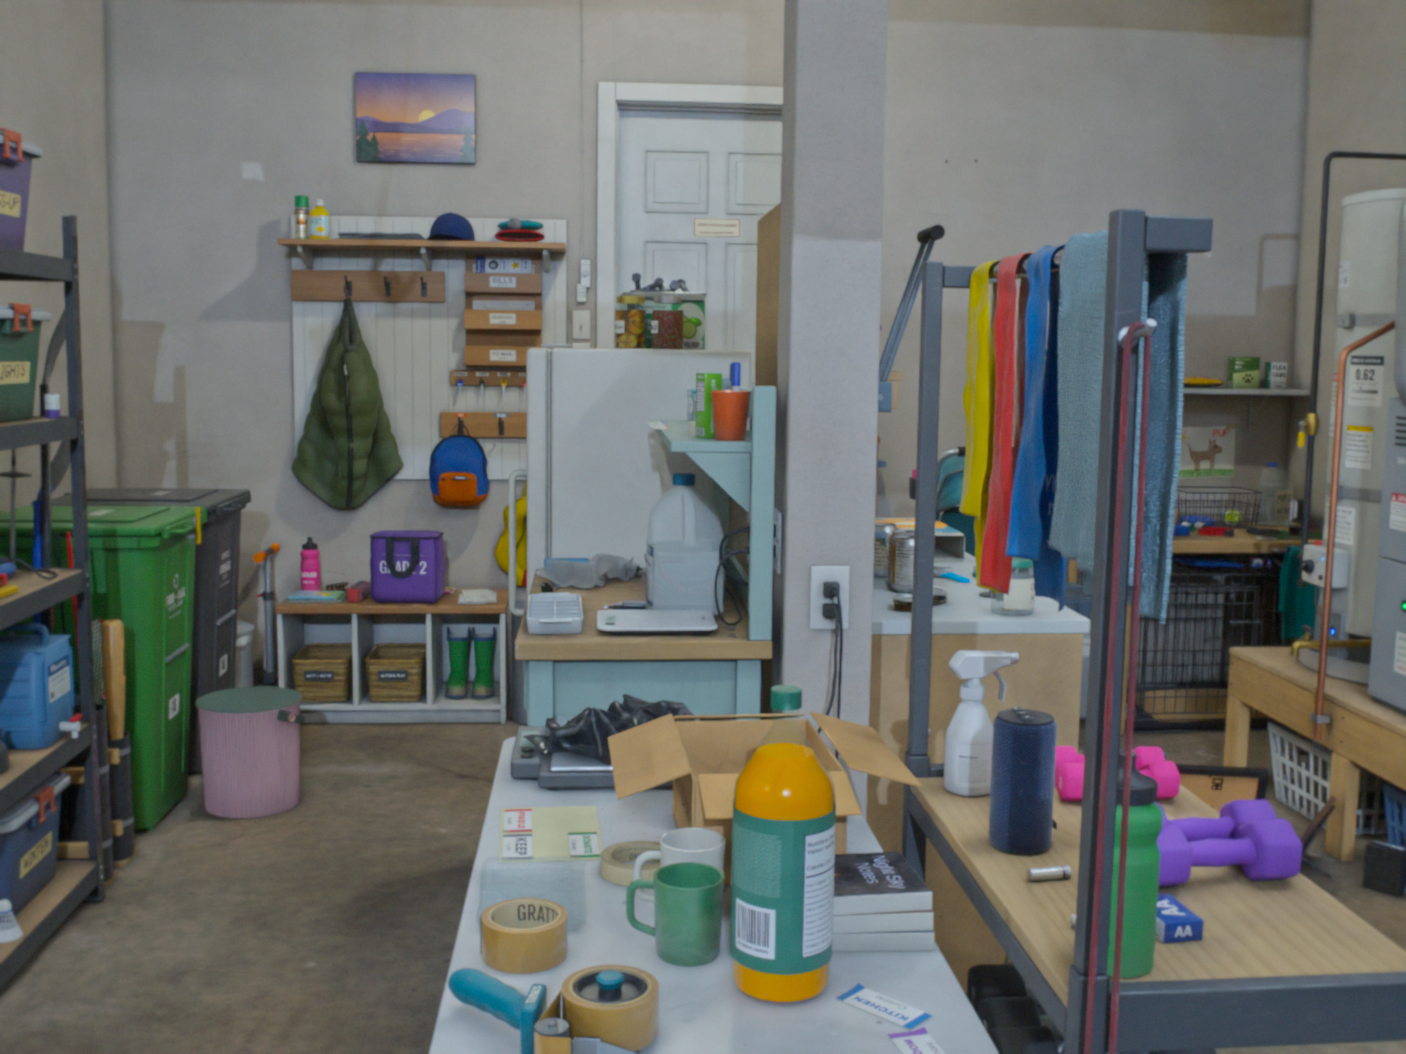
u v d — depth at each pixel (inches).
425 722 200.56
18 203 119.31
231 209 203.93
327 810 161.75
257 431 208.04
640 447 126.03
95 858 134.12
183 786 164.17
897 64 209.08
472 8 203.26
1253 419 218.73
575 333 209.83
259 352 206.70
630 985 52.41
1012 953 55.59
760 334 142.76
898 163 210.86
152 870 141.98
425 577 197.71
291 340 206.86
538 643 93.48
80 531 130.33
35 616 135.37
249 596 210.86
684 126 211.32
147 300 204.51
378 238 197.43
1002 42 209.92
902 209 211.74
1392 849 138.86
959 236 212.91
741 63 207.26
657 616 99.41
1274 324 218.50
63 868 131.88
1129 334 44.27
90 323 195.30
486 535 212.62
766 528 93.85
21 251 114.86
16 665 121.28
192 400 206.74
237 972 118.98
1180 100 213.11
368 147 203.67
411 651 210.71
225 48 201.16
